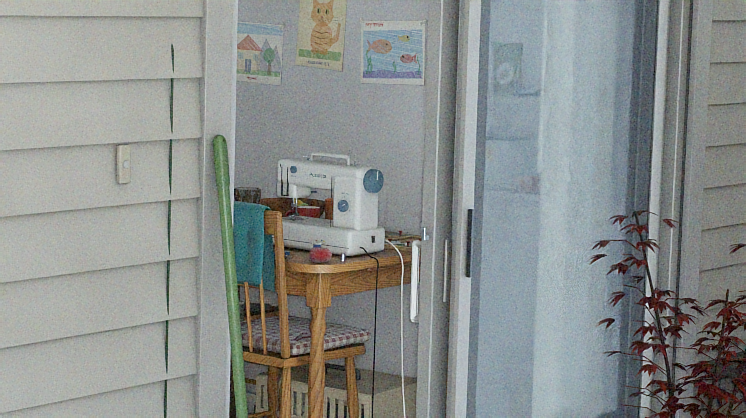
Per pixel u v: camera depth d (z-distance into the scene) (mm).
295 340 5807
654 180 5025
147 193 3518
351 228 5834
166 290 3588
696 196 5139
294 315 6818
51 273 3350
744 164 5366
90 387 3452
